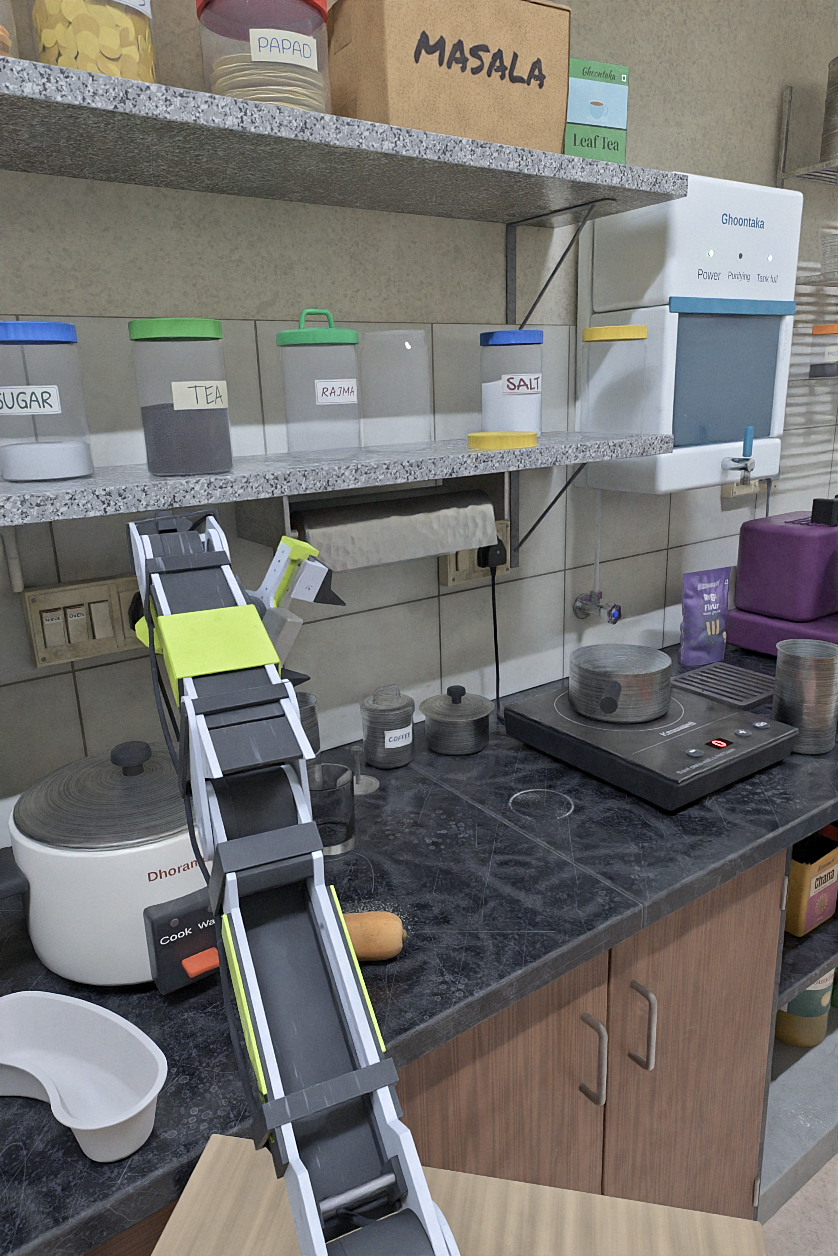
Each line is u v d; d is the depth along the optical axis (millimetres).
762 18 1602
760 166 1688
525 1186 596
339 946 493
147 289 1066
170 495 866
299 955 516
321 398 1004
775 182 1724
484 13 995
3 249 968
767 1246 1417
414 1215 409
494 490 1216
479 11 991
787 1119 1558
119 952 793
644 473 1417
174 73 1034
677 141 1543
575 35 1364
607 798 1177
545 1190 593
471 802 1183
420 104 979
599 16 1383
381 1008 795
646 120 1489
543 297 1438
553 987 914
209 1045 758
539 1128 953
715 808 1140
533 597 1561
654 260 1325
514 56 1025
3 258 970
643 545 1711
